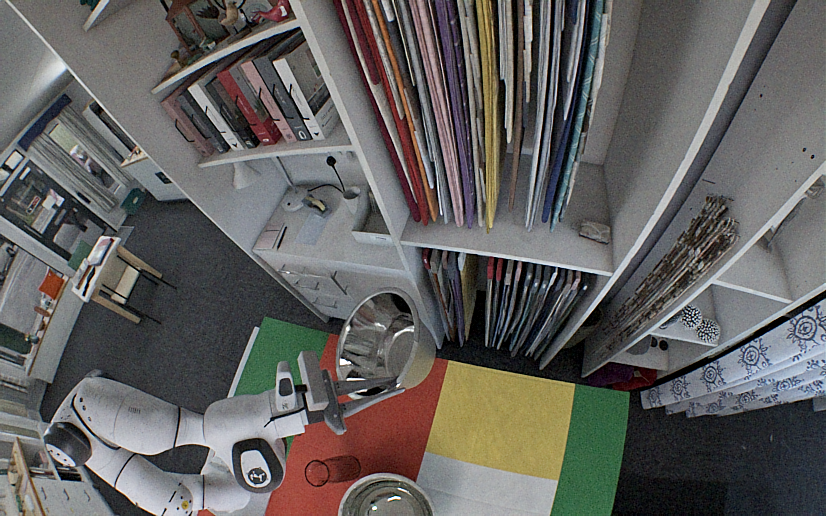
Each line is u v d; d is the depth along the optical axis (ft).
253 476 1.374
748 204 1.280
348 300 5.283
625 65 1.760
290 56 1.862
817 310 1.206
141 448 1.187
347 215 4.239
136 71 2.006
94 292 7.116
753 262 1.701
